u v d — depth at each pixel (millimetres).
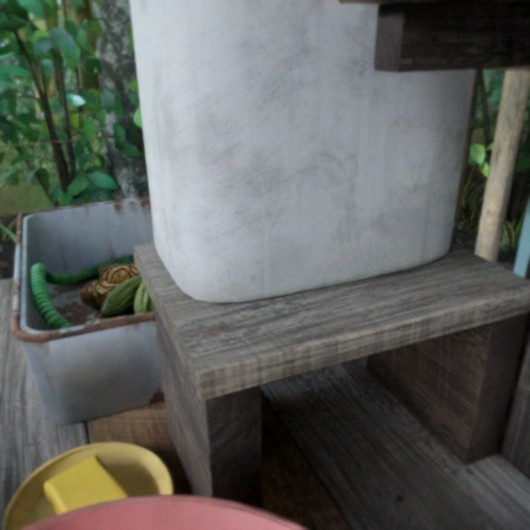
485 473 481
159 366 556
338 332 364
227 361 334
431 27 270
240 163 356
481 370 447
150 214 907
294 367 350
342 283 436
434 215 442
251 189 366
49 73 2245
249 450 370
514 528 427
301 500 456
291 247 395
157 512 306
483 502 451
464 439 482
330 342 355
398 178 410
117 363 533
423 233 443
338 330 367
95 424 550
